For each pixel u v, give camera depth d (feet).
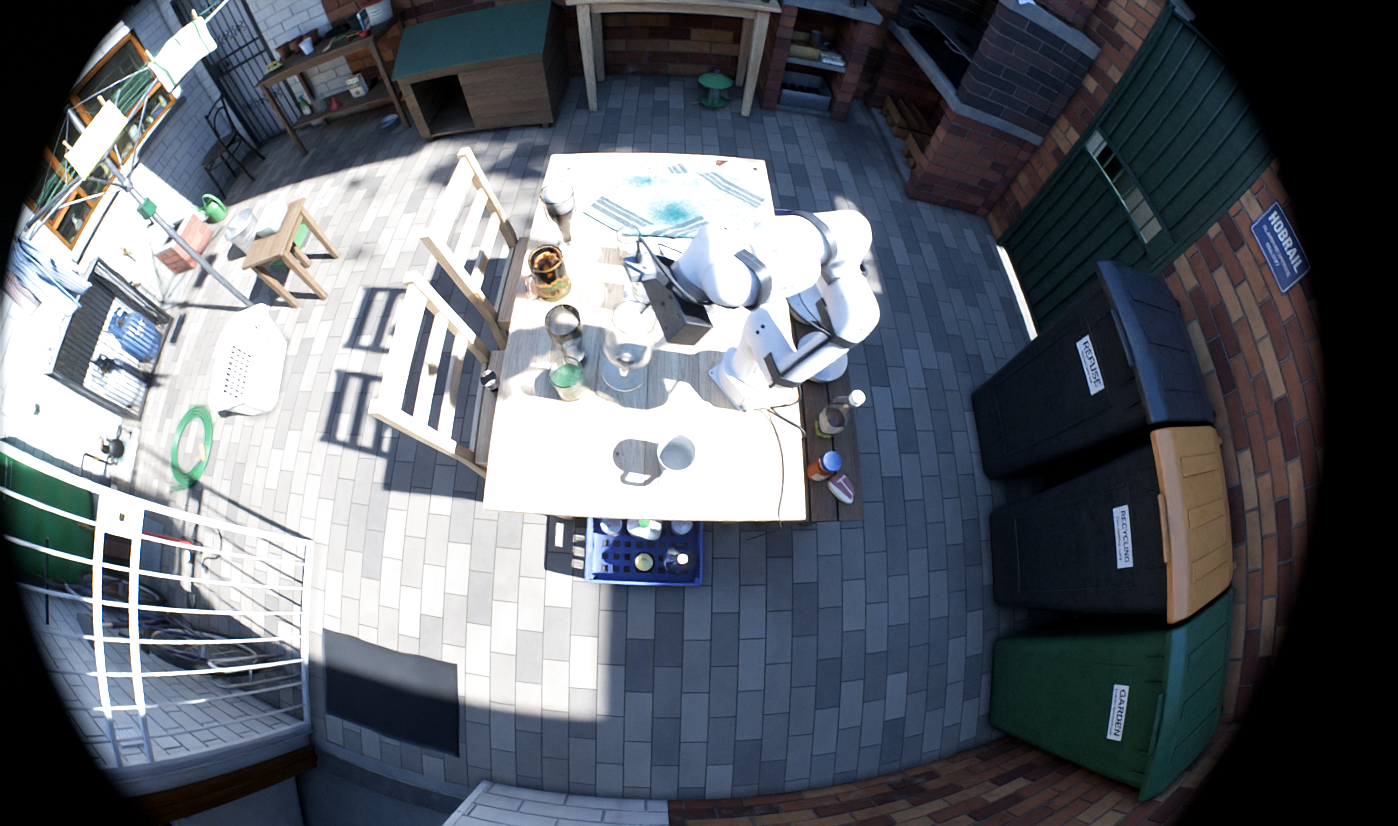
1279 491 1.349
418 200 7.485
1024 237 6.631
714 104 8.556
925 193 7.508
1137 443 3.493
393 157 8.059
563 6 7.154
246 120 8.018
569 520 5.511
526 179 7.603
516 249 5.167
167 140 5.449
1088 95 3.881
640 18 7.551
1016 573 4.650
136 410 5.799
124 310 5.136
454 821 3.071
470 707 4.595
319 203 7.648
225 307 6.714
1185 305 3.044
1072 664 3.146
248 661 4.402
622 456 3.396
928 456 5.859
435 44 6.218
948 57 6.117
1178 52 1.606
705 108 8.509
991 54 4.253
